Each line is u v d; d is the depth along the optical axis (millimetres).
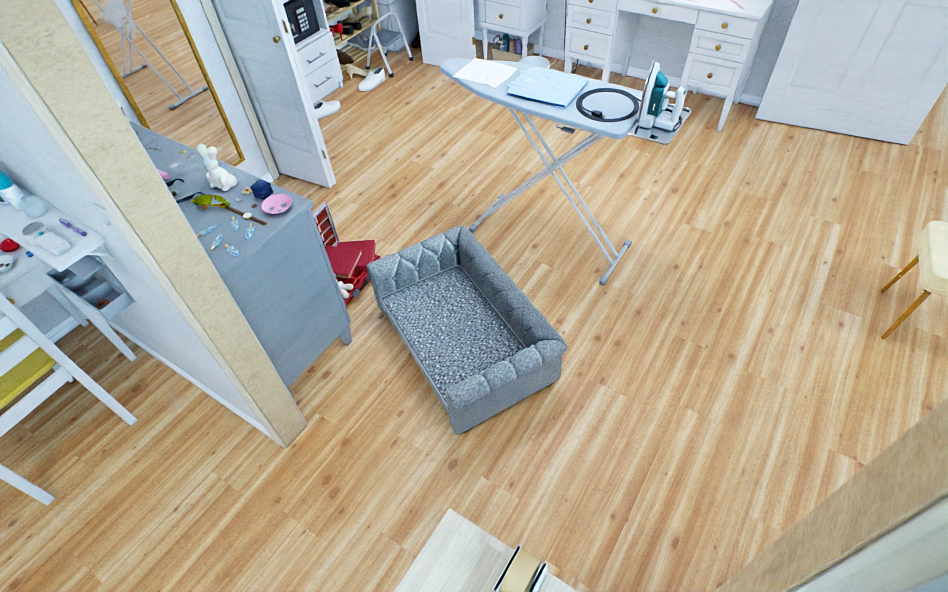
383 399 2459
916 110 3279
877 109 3363
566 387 2448
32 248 1587
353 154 3712
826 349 2503
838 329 2571
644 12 3385
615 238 3049
